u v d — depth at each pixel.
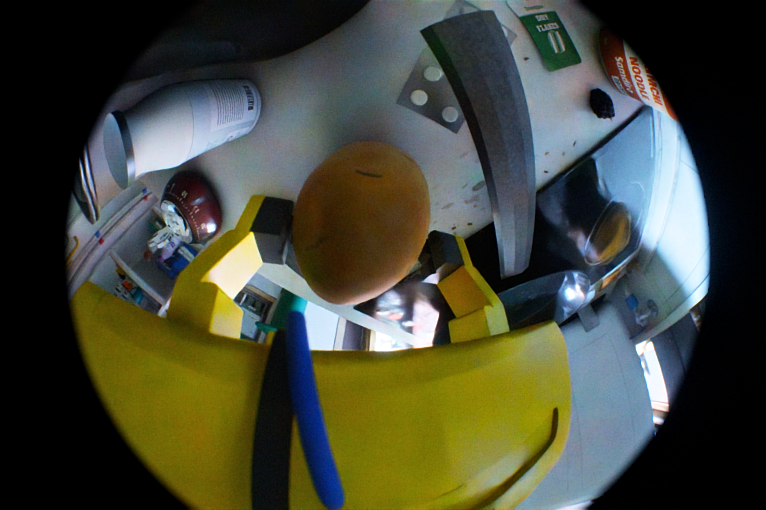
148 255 0.651
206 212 0.117
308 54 0.064
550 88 0.062
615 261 0.169
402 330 0.300
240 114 0.068
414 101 0.087
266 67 0.065
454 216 0.150
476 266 0.185
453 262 0.067
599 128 0.065
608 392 0.149
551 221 0.137
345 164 0.051
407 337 0.336
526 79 0.064
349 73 0.077
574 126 0.075
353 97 0.089
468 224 0.153
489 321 0.057
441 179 0.128
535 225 0.143
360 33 0.056
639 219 0.104
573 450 0.122
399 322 0.278
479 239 0.160
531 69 0.057
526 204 0.070
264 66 0.064
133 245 0.537
